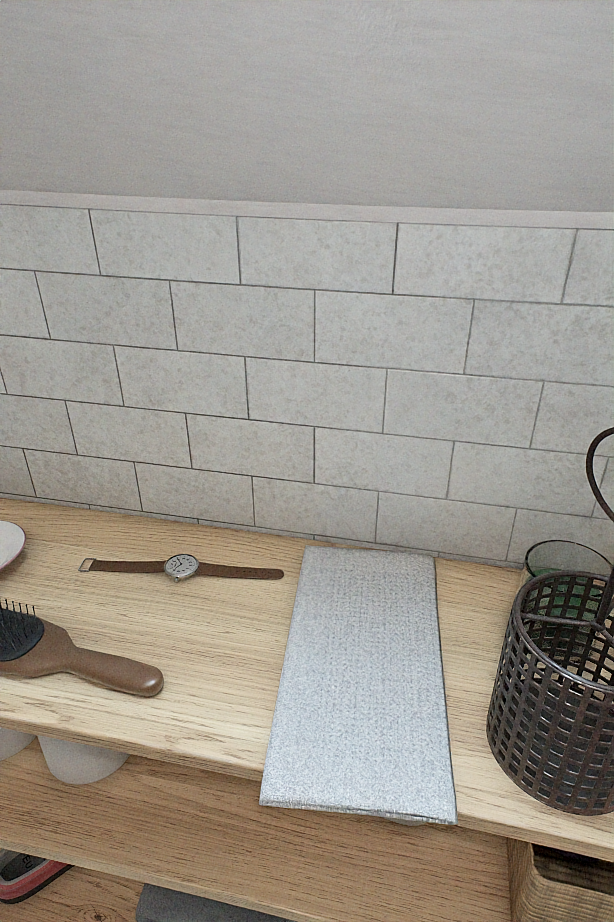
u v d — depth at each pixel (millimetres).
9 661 591
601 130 461
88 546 756
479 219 552
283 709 549
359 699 560
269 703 567
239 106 493
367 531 745
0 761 794
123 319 670
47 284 669
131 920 868
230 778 771
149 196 605
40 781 771
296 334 636
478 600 677
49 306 682
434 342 609
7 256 662
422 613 649
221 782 767
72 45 472
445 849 703
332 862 691
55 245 644
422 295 588
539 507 677
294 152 525
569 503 667
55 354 712
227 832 718
